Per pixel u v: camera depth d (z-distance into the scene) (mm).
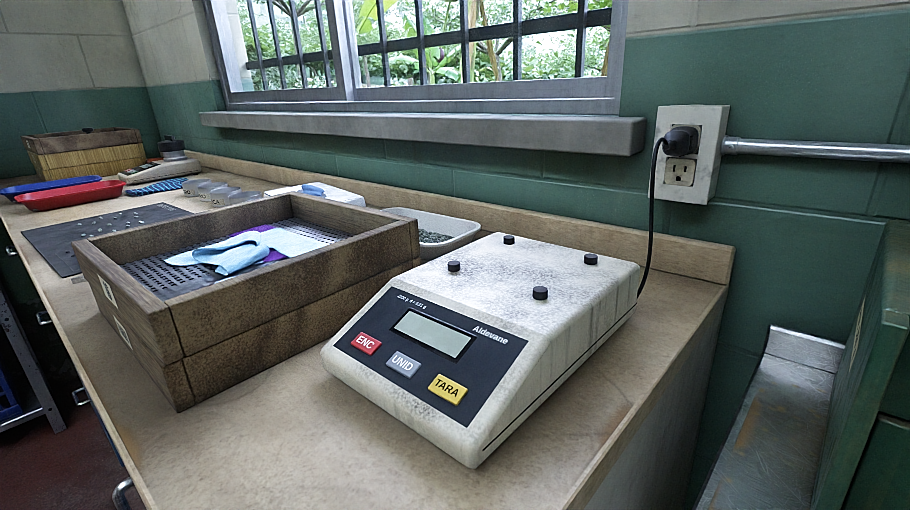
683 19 526
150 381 433
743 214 546
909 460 273
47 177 1475
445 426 310
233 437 357
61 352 1926
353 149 1051
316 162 1181
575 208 700
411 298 424
